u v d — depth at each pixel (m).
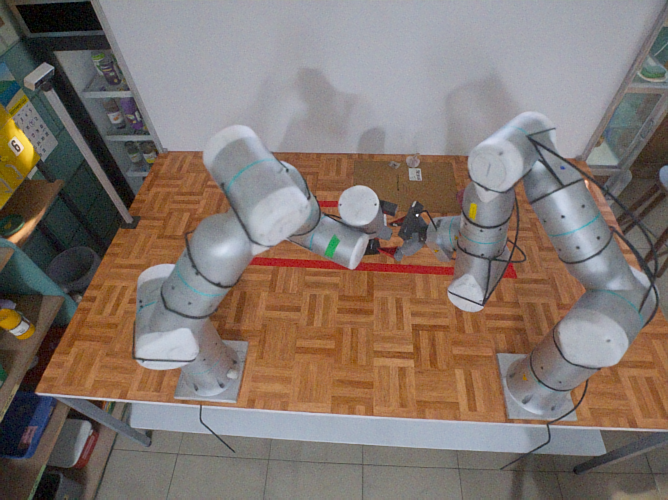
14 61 1.587
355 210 0.920
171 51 1.438
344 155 1.745
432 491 1.578
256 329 1.227
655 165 2.571
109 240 2.272
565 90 1.452
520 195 1.556
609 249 0.749
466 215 0.857
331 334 1.209
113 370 1.156
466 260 0.927
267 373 1.138
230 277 0.655
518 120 0.765
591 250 0.750
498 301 1.261
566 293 1.270
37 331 1.296
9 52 1.561
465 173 1.647
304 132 1.682
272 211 0.558
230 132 0.605
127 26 1.374
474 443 1.479
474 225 0.845
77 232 2.001
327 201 1.568
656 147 2.476
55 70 1.697
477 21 1.289
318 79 1.489
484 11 1.263
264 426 1.544
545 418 1.019
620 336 0.716
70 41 1.594
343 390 1.100
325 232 0.942
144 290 0.810
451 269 1.345
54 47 1.616
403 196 1.566
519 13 1.259
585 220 0.740
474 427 1.515
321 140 1.709
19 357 1.239
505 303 1.255
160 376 1.141
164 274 0.830
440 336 1.192
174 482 1.626
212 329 0.964
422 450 1.675
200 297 0.671
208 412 1.583
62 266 1.838
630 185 2.643
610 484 1.565
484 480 1.595
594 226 0.742
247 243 0.609
